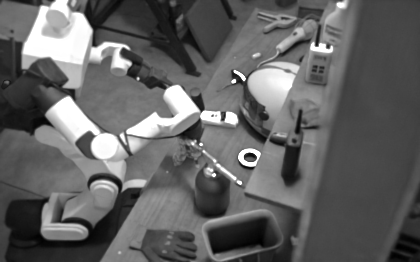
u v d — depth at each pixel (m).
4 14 1.722
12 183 2.942
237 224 1.558
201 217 1.714
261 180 1.249
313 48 1.418
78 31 1.752
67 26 1.703
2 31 1.664
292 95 1.458
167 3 4.215
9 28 1.681
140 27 3.985
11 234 2.491
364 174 0.617
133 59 2.166
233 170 1.852
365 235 0.690
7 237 2.700
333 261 0.753
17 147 3.129
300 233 0.738
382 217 0.655
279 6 4.200
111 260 1.602
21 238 2.453
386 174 0.605
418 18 0.467
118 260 1.603
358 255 0.723
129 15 4.094
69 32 1.731
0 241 2.683
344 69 0.533
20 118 1.926
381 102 0.541
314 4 4.224
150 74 2.251
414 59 0.495
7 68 1.721
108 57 3.730
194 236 1.652
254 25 2.462
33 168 3.019
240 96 2.120
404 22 0.474
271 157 1.299
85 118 1.593
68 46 1.683
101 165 2.122
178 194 1.778
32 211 2.387
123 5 4.190
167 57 3.736
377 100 0.541
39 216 2.383
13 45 1.608
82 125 1.573
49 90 1.562
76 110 1.584
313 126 1.375
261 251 1.469
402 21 0.475
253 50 2.330
